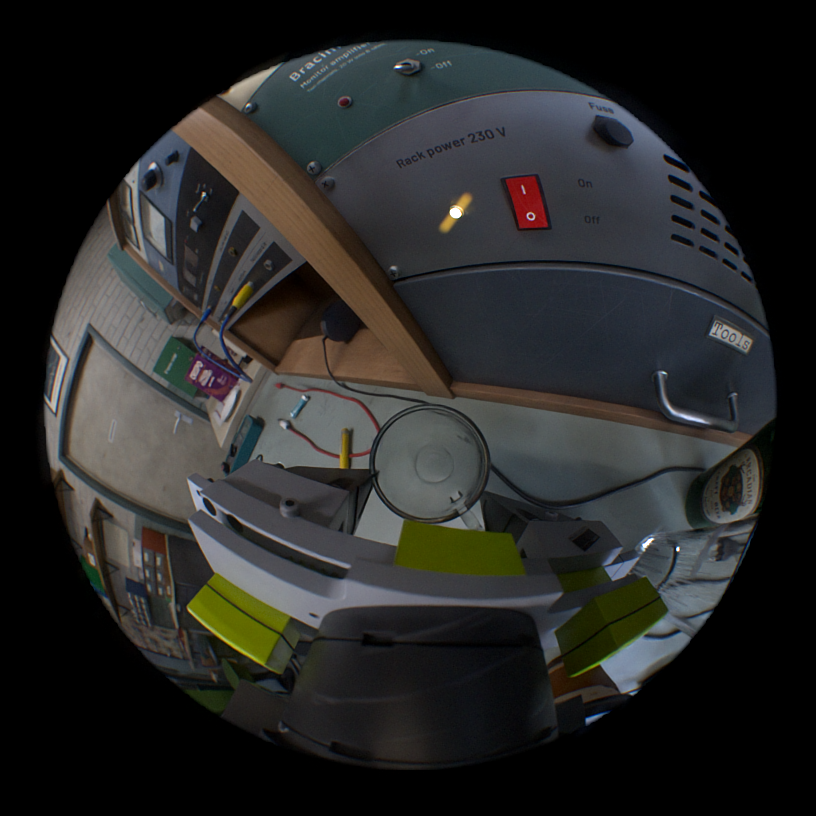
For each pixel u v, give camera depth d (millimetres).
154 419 830
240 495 52
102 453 399
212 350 1103
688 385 74
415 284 135
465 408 248
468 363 198
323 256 120
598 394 148
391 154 57
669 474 103
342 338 380
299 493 64
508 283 106
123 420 597
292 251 138
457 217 83
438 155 54
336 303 354
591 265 72
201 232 116
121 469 550
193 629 413
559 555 51
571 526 65
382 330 183
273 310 511
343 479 95
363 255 124
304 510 58
